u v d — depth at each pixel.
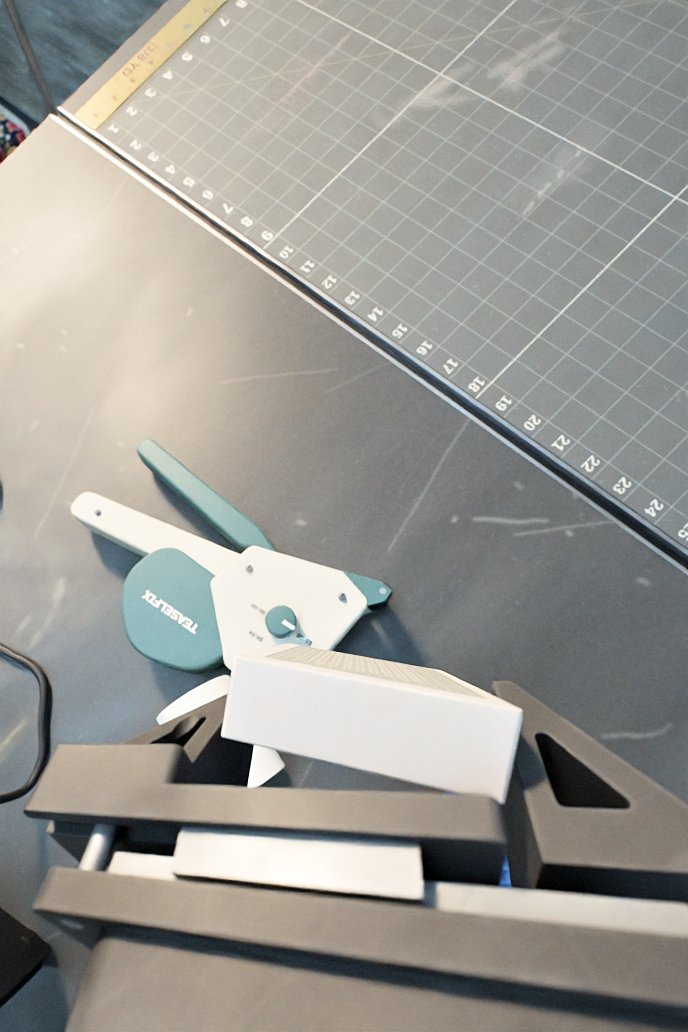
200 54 0.465
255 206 0.425
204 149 0.445
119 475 0.401
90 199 0.456
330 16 0.448
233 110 0.447
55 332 0.436
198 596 0.337
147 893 0.077
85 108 0.477
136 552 0.374
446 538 0.349
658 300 0.354
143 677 0.367
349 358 0.386
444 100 0.413
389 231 0.399
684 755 0.302
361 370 0.382
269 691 0.107
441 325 0.378
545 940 0.058
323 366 0.388
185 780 0.098
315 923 0.067
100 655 0.376
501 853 0.070
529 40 0.409
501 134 0.398
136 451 0.402
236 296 0.412
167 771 0.093
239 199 0.429
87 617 0.383
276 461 0.380
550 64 0.402
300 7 0.456
